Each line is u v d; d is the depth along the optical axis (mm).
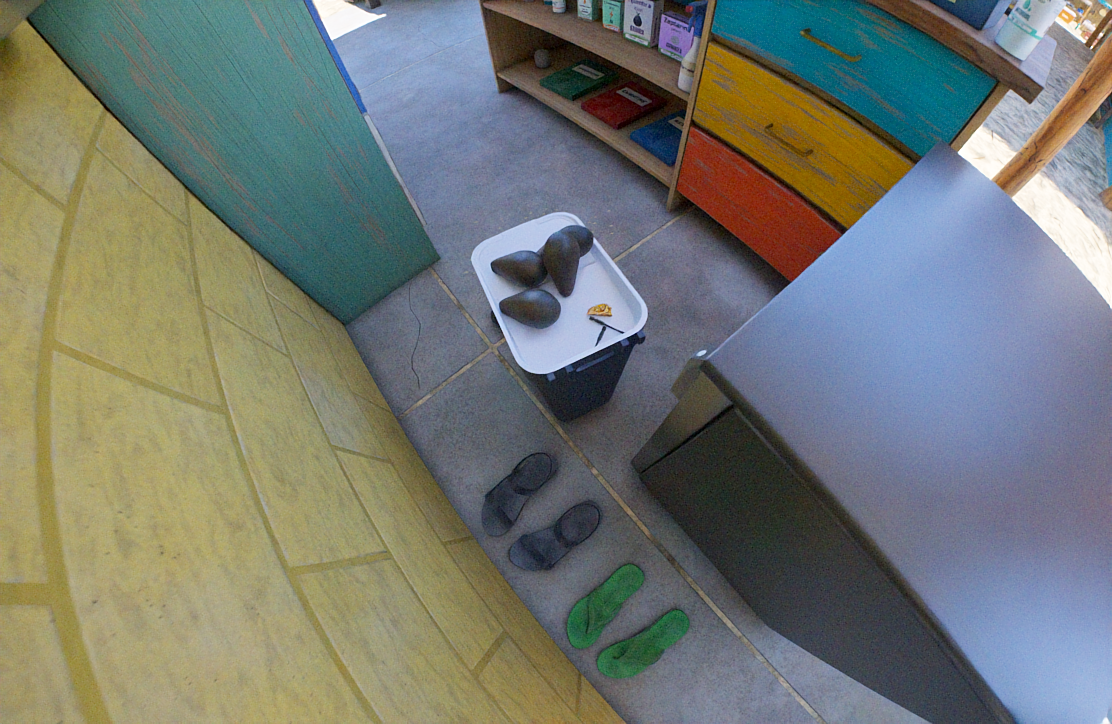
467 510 972
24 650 71
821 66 605
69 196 250
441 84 1777
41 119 215
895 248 341
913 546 233
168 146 497
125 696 108
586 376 678
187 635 175
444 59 1902
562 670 732
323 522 431
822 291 321
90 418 195
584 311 654
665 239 1297
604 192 1393
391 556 527
